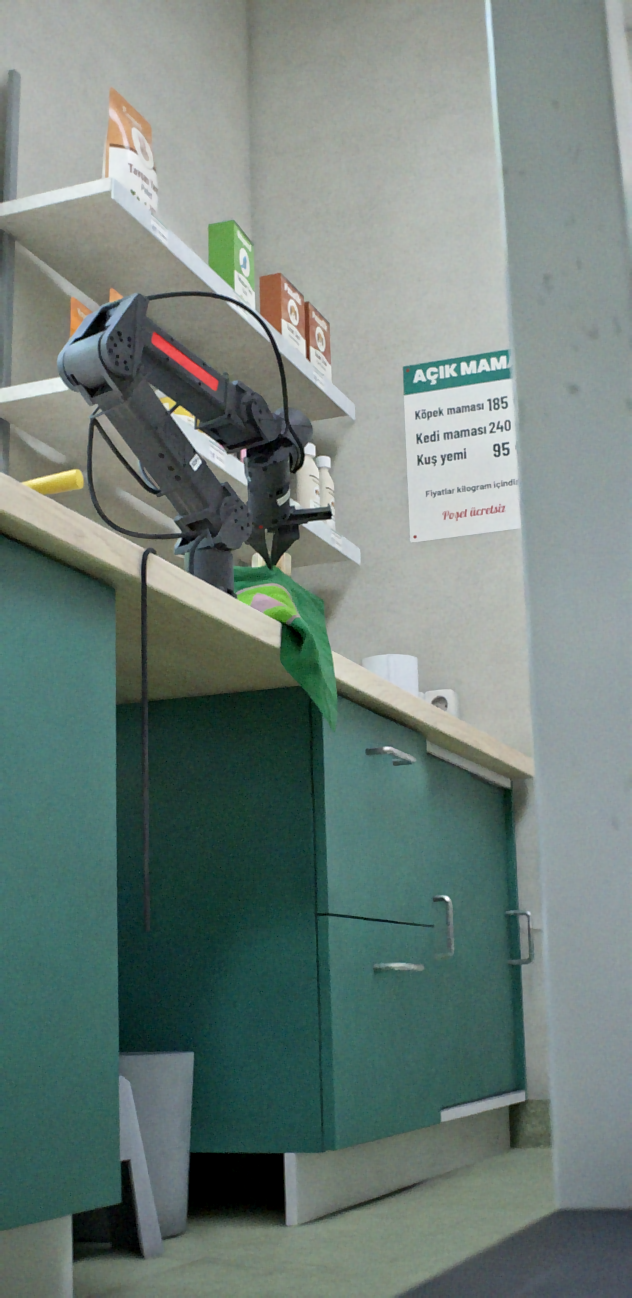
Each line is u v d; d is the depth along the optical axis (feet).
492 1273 1.215
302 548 11.593
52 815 5.283
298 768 7.706
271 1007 7.527
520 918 11.141
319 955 7.499
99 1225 6.861
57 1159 5.066
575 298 1.767
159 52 11.574
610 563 1.698
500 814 11.045
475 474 11.868
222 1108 7.516
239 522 6.710
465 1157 9.808
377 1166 8.349
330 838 7.647
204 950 7.697
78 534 5.439
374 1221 7.352
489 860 10.664
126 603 6.146
